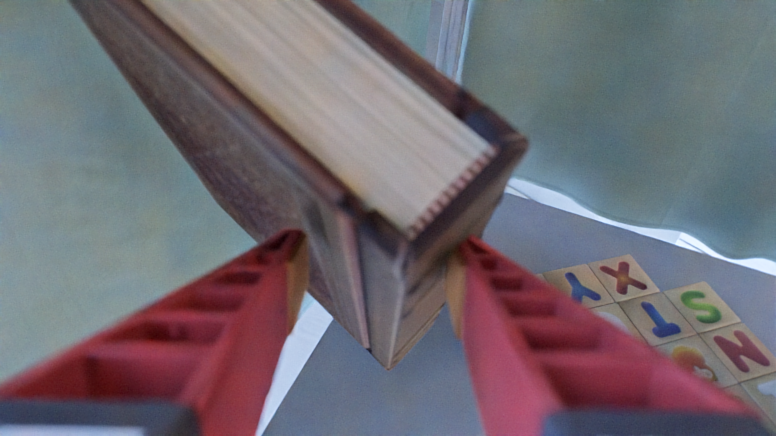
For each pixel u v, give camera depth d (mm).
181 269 307
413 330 184
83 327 251
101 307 255
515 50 610
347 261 117
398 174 93
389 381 508
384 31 99
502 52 613
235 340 63
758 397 512
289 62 100
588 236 662
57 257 224
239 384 65
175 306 76
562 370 61
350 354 526
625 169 638
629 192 653
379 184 93
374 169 94
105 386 61
